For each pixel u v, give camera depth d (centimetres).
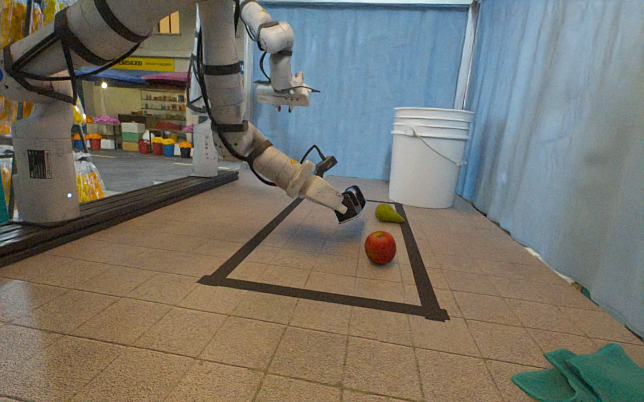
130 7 48.1
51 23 51.9
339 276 59.5
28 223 62.7
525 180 86.5
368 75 165.5
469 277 63.0
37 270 53.9
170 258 61.9
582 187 63.8
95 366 34.7
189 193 108.2
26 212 63.0
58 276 52.4
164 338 39.7
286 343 40.4
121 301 46.8
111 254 61.8
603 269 55.6
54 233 62.3
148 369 34.8
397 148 121.1
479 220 106.3
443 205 118.6
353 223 93.0
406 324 46.2
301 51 168.5
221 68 56.1
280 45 92.0
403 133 115.9
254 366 36.3
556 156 75.2
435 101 163.8
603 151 60.0
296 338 41.5
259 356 37.9
